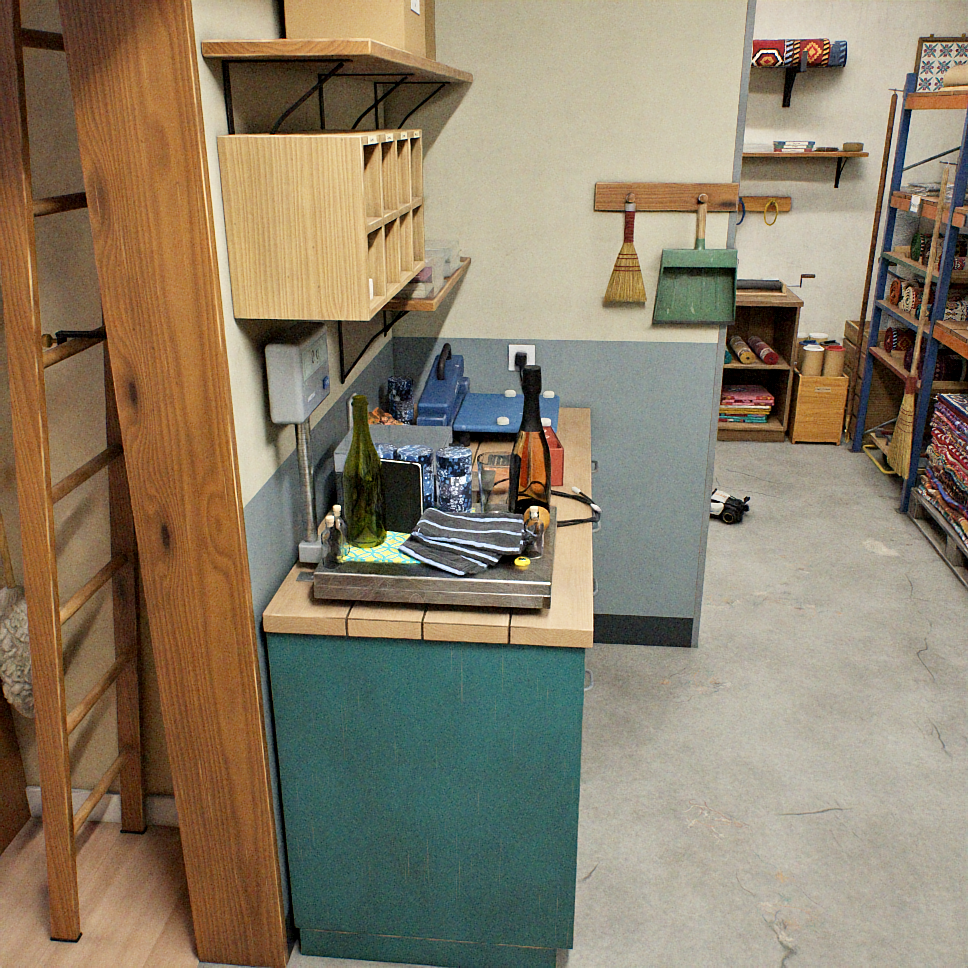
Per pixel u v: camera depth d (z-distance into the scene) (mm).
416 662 1851
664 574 3310
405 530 1977
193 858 2037
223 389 1643
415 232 2178
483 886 2038
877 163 5431
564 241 2937
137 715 2387
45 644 1904
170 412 1668
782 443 5504
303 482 1944
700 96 2752
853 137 5394
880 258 4997
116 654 2327
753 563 4039
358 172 1558
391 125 2864
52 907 2164
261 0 1756
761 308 5767
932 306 4379
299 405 1786
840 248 5616
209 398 1652
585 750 2857
